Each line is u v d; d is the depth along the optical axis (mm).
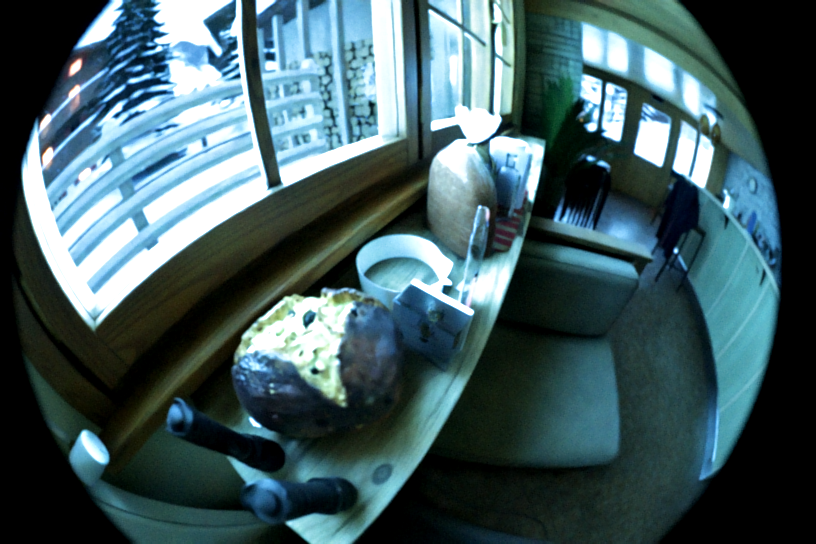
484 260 403
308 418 144
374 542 269
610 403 529
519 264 698
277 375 146
